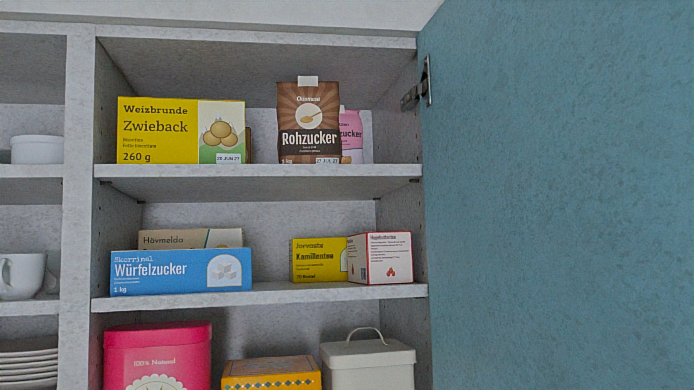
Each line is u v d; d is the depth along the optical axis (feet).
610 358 1.150
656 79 1.016
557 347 1.342
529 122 1.461
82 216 2.069
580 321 1.250
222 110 2.330
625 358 1.105
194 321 2.369
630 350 1.091
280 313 3.133
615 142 1.128
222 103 2.334
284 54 2.416
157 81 2.717
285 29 2.285
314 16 2.265
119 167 2.127
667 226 0.993
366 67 2.616
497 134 1.642
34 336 2.887
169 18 2.154
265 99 3.080
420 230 2.438
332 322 3.181
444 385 2.090
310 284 2.623
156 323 2.339
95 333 2.112
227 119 2.330
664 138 0.998
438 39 2.117
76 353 2.009
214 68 2.562
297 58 2.470
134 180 2.223
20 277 2.123
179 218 3.094
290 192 2.786
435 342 2.182
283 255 3.176
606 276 1.160
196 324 2.250
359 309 3.219
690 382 0.946
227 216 3.144
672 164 0.980
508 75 1.571
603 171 1.166
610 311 1.148
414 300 2.540
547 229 1.380
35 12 2.064
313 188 2.659
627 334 1.099
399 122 2.755
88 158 2.098
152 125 2.253
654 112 1.021
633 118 1.076
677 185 0.969
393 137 2.873
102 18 2.128
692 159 0.937
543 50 1.390
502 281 1.620
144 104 2.257
